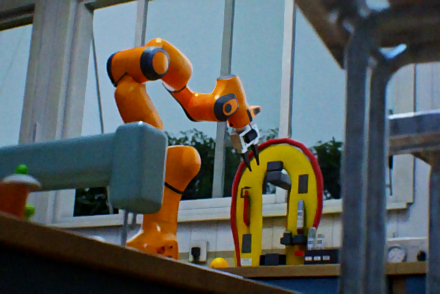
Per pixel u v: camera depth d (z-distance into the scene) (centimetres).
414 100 367.6
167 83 309.0
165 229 294.8
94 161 173.7
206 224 408.6
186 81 309.2
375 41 115.7
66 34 487.1
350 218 98.9
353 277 97.1
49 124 477.2
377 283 107.4
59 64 484.3
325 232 375.2
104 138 174.0
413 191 358.0
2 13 525.1
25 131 485.8
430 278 153.6
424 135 154.5
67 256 112.9
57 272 116.4
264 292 148.5
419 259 324.1
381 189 110.4
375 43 116.1
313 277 306.9
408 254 329.4
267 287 149.4
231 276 141.2
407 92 369.4
